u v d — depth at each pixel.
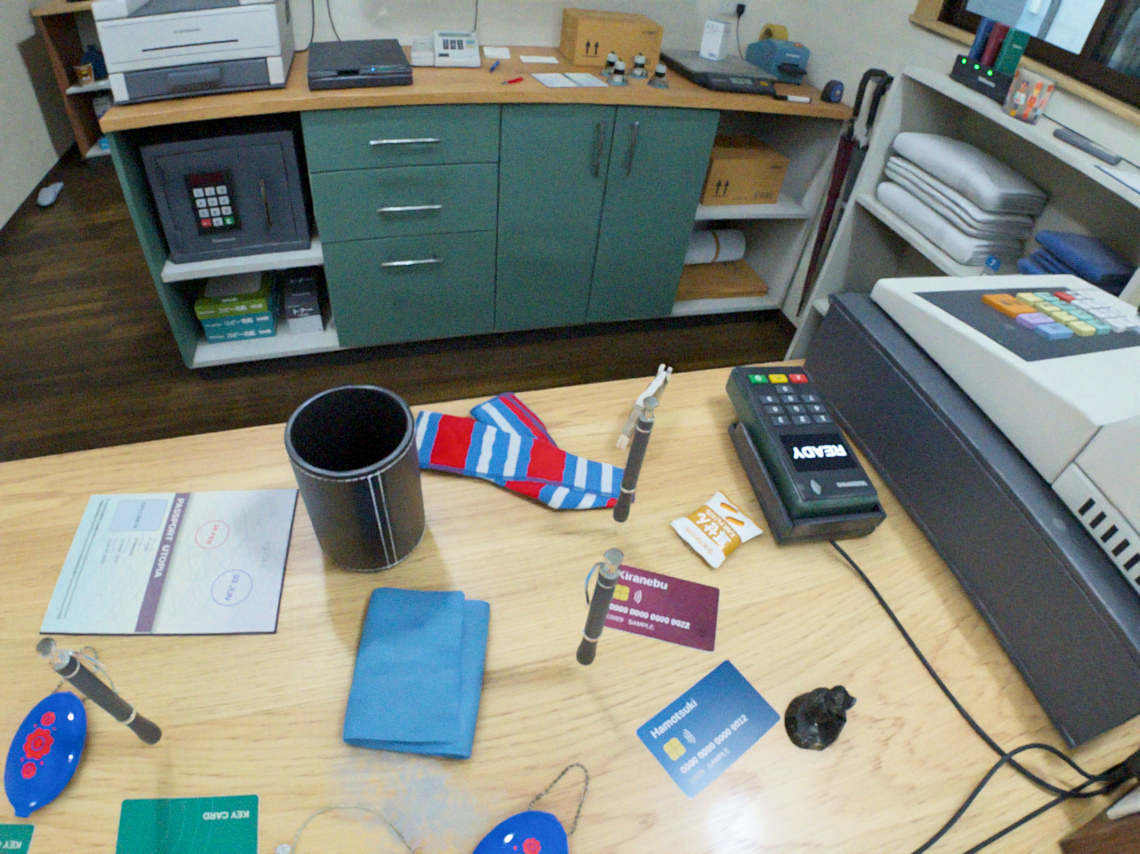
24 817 0.267
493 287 1.830
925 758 0.359
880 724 0.376
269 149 1.405
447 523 0.460
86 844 0.271
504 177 1.589
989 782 0.347
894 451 0.512
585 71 1.621
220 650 0.367
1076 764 0.336
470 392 1.886
